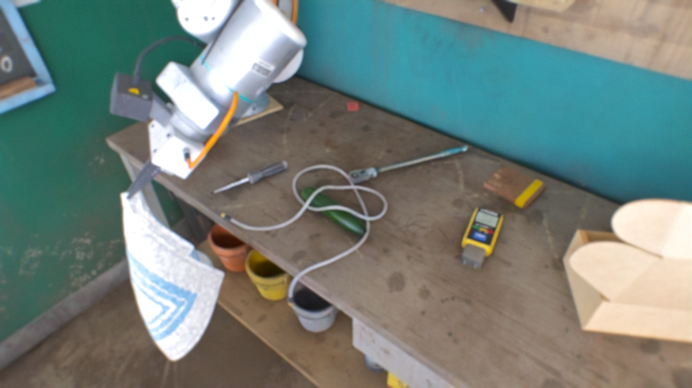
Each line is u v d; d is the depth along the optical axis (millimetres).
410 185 1106
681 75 831
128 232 732
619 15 842
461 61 1137
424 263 925
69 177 1572
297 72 1575
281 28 580
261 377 1622
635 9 821
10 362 1685
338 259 937
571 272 875
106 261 1846
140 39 1562
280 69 626
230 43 588
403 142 1241
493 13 993
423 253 944
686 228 577
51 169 1511
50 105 1423
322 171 1154
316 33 1412
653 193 1006
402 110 1355
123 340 1743
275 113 1366
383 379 1345
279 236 989
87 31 1417
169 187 1157
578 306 830
